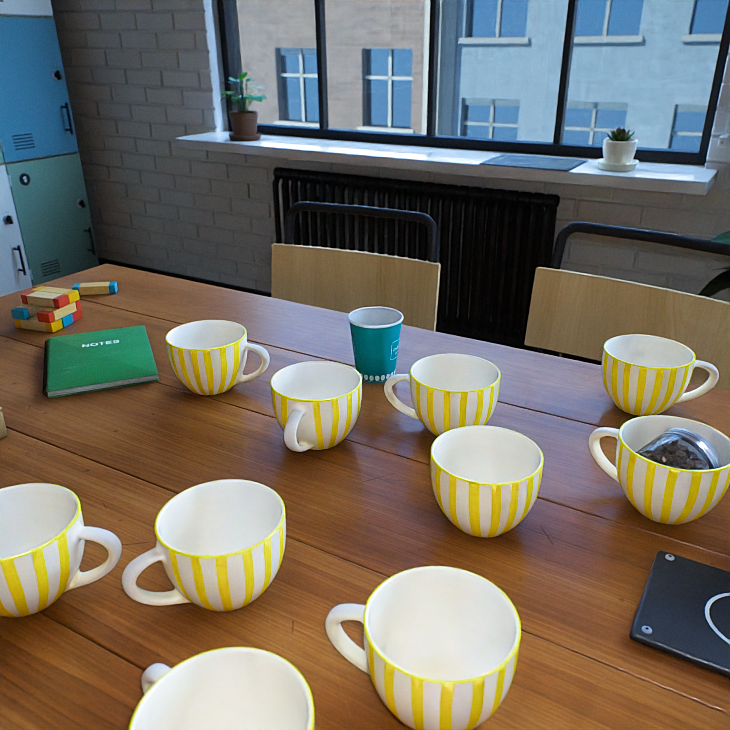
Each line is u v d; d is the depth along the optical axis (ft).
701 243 4.275
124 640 1.974
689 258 7.815
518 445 2.445
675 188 6.966
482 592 1.802
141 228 12.077
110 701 1.798
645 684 1.832
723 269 7.691
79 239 11.873
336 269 5.381
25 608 1.994
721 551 2.292
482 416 2.813
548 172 7.521
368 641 1.623
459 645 1.863
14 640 1.982
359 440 2.920
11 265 10.943
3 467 2.764
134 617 2.050
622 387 2.999
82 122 11.804
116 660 1.913
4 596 1.930
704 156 7.620
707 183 6.824
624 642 1.955
